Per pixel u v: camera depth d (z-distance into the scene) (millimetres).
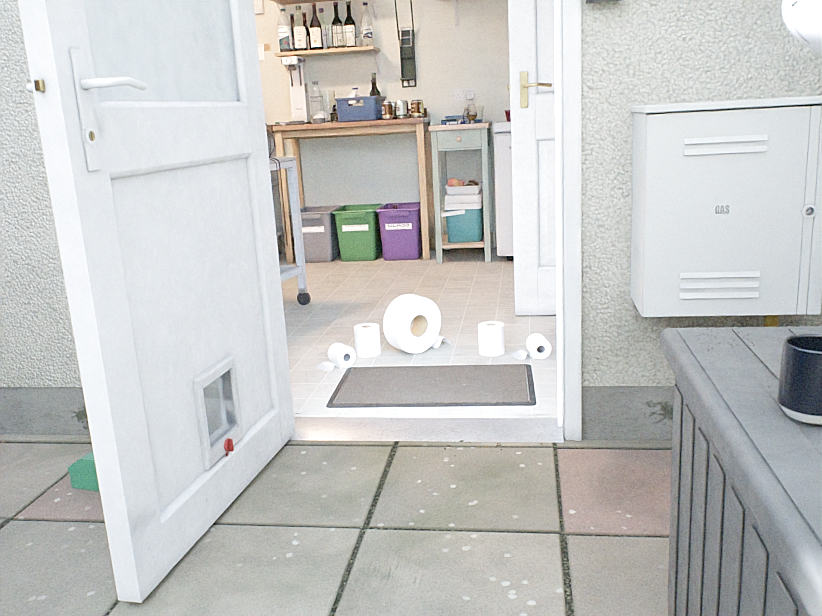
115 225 1466
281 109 5350
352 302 4015
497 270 4596
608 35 1956
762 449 844
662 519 1784
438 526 1810
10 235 2338
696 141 1769
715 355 1157
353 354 2996
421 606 1520
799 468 797
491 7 4988
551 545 1703
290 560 1703
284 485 2055
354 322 3625
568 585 1567
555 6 2008
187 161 1723
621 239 2078
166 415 1669
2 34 2185
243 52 1993
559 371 2253
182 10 1745
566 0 1938
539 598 1523
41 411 2483
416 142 5272
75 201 1358
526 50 3269
